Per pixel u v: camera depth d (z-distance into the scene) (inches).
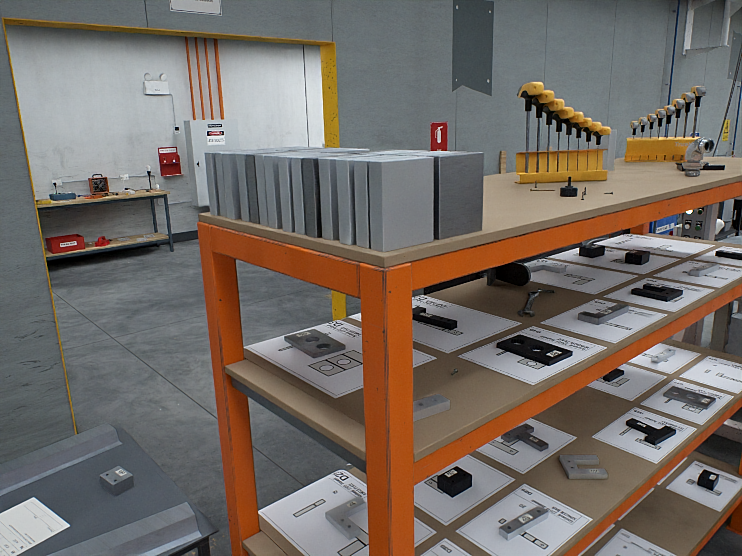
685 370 94.21
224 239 48.57
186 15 125.99
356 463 41.28
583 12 221.62
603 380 91.43
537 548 56.57
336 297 172.62
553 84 217.43
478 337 58.81
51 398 122.13
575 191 55.50
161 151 348.90
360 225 36.25
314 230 39.64
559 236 46.11
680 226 122.80
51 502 65.02
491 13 188.47
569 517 60.77
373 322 35.59
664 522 89.34
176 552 57.16
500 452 72.79
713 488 96.44
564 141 228.95
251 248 45.38
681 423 78.30
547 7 207.01
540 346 55.06
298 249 40.39
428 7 170.53
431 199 36.82
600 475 66.93
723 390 87.19
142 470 70.53
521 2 197.16
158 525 58.34
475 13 183.68
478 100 191.96
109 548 55.36
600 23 230.47
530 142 214.62
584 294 71.80
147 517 59.57
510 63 199.15
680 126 294.05
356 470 69.99
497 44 193.08
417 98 174.17
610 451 72.41
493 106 197.42
